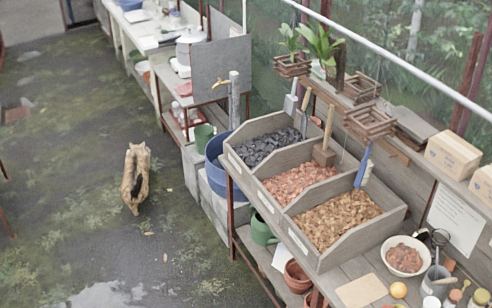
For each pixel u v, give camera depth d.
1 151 3.894
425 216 1.897
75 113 4.408
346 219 1.875
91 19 6.500
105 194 3.411
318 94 2.105
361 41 1.513
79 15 6.374
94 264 2.851
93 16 6.494
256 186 2.082
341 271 1.765
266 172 2.152
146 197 3.203
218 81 2.954
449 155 1.490
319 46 1.656
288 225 1.876
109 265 2.847
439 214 1.803
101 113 4.395
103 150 3.884
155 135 4.062
